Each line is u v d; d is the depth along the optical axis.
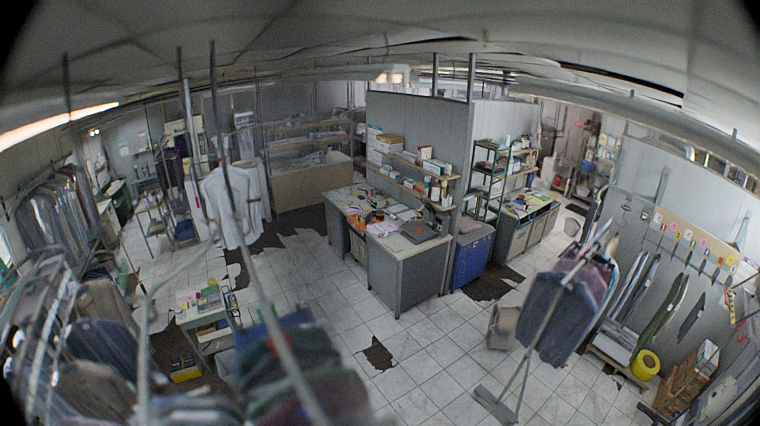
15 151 0.819
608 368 2.301
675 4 0.235
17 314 0.470
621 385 2.063
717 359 1.165
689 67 0.536
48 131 1.384
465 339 2.908
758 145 0.974
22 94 0.382
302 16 0.072
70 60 0.436
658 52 0.550
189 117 3.522
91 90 1.144
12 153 0.775
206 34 0.876
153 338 2.498
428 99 2.843
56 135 2.281
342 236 3.984
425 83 3.281
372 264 3.317
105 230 3.448
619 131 5.211
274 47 0.073
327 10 0.843
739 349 0.933
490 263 4.149
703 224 1.529
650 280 1.747
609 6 0.404
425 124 2.996
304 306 0.123
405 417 2.117
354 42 1.864
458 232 3.357
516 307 2.753
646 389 1.806
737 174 2.379
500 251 4.026
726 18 0.139
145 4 0.361
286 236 0.105
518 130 3.885
